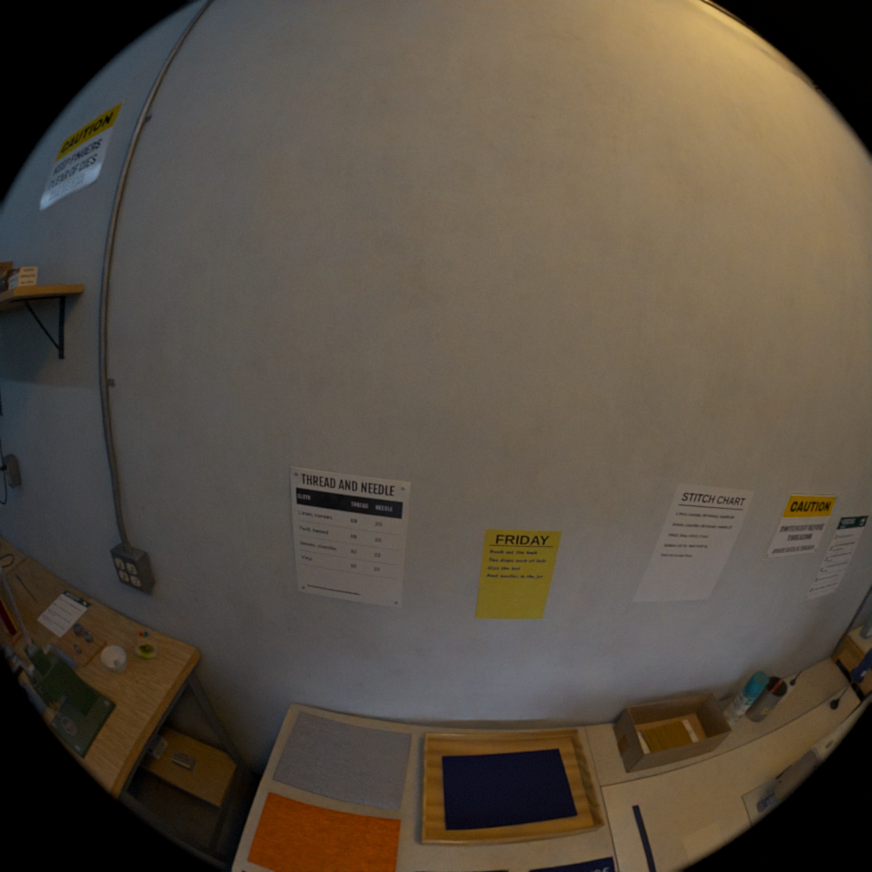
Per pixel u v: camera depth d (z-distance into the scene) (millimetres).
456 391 608
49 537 743
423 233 546
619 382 598
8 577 606
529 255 551
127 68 383
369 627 738
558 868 387
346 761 670
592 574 694
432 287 567
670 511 657
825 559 699
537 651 750
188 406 622
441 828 516
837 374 574
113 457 646
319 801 545
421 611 722
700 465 633
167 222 531
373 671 777
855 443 614
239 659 794
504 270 558
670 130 476
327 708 830
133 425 635
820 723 538
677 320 568
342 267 560
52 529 732
